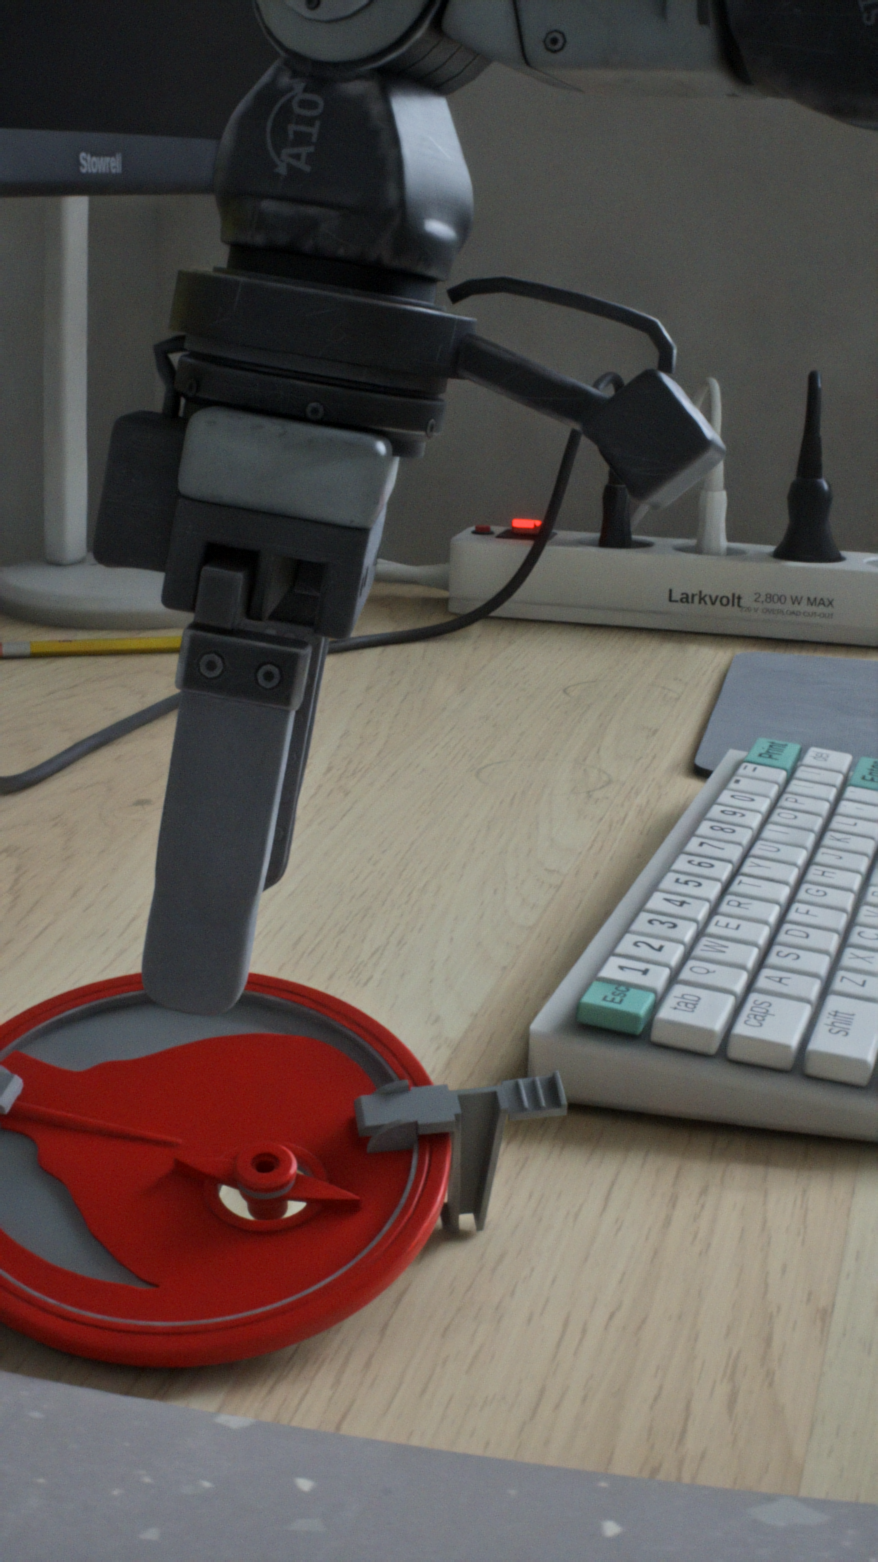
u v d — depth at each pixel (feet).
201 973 1.278
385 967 2.074
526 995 2.010
